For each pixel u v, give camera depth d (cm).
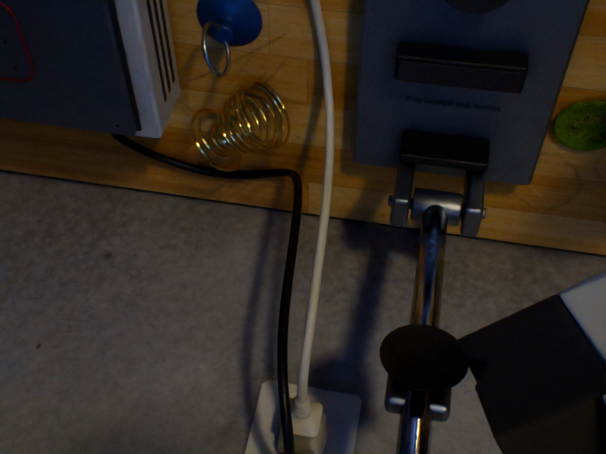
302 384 50.6
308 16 54.3
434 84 52.0
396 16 50.9
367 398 58.6
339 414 57.2
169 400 58.5
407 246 67.7
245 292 64.7
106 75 52.3
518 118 55.1
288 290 51.9
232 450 56.1
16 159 71.2
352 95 58.6
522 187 62.2
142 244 67.9
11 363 60.7
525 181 59.3
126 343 61.7
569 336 6.6
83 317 63.2
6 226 69.2
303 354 50.1
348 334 62.1
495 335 7.1
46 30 50.5
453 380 41.7
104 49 50.7
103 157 68.8
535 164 58.0
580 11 48.5
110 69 51.9
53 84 53.8
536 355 6.6
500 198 63.5
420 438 40.4
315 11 53.1
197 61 59.0
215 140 59.7
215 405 58.3
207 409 58.1
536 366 6.5
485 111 55.2
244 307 63.7
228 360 60.6
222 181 68.2
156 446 56.3
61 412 58.1
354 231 68.8
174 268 66.3
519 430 6.0
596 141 57.2
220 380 59.5
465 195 55.7
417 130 57.5
